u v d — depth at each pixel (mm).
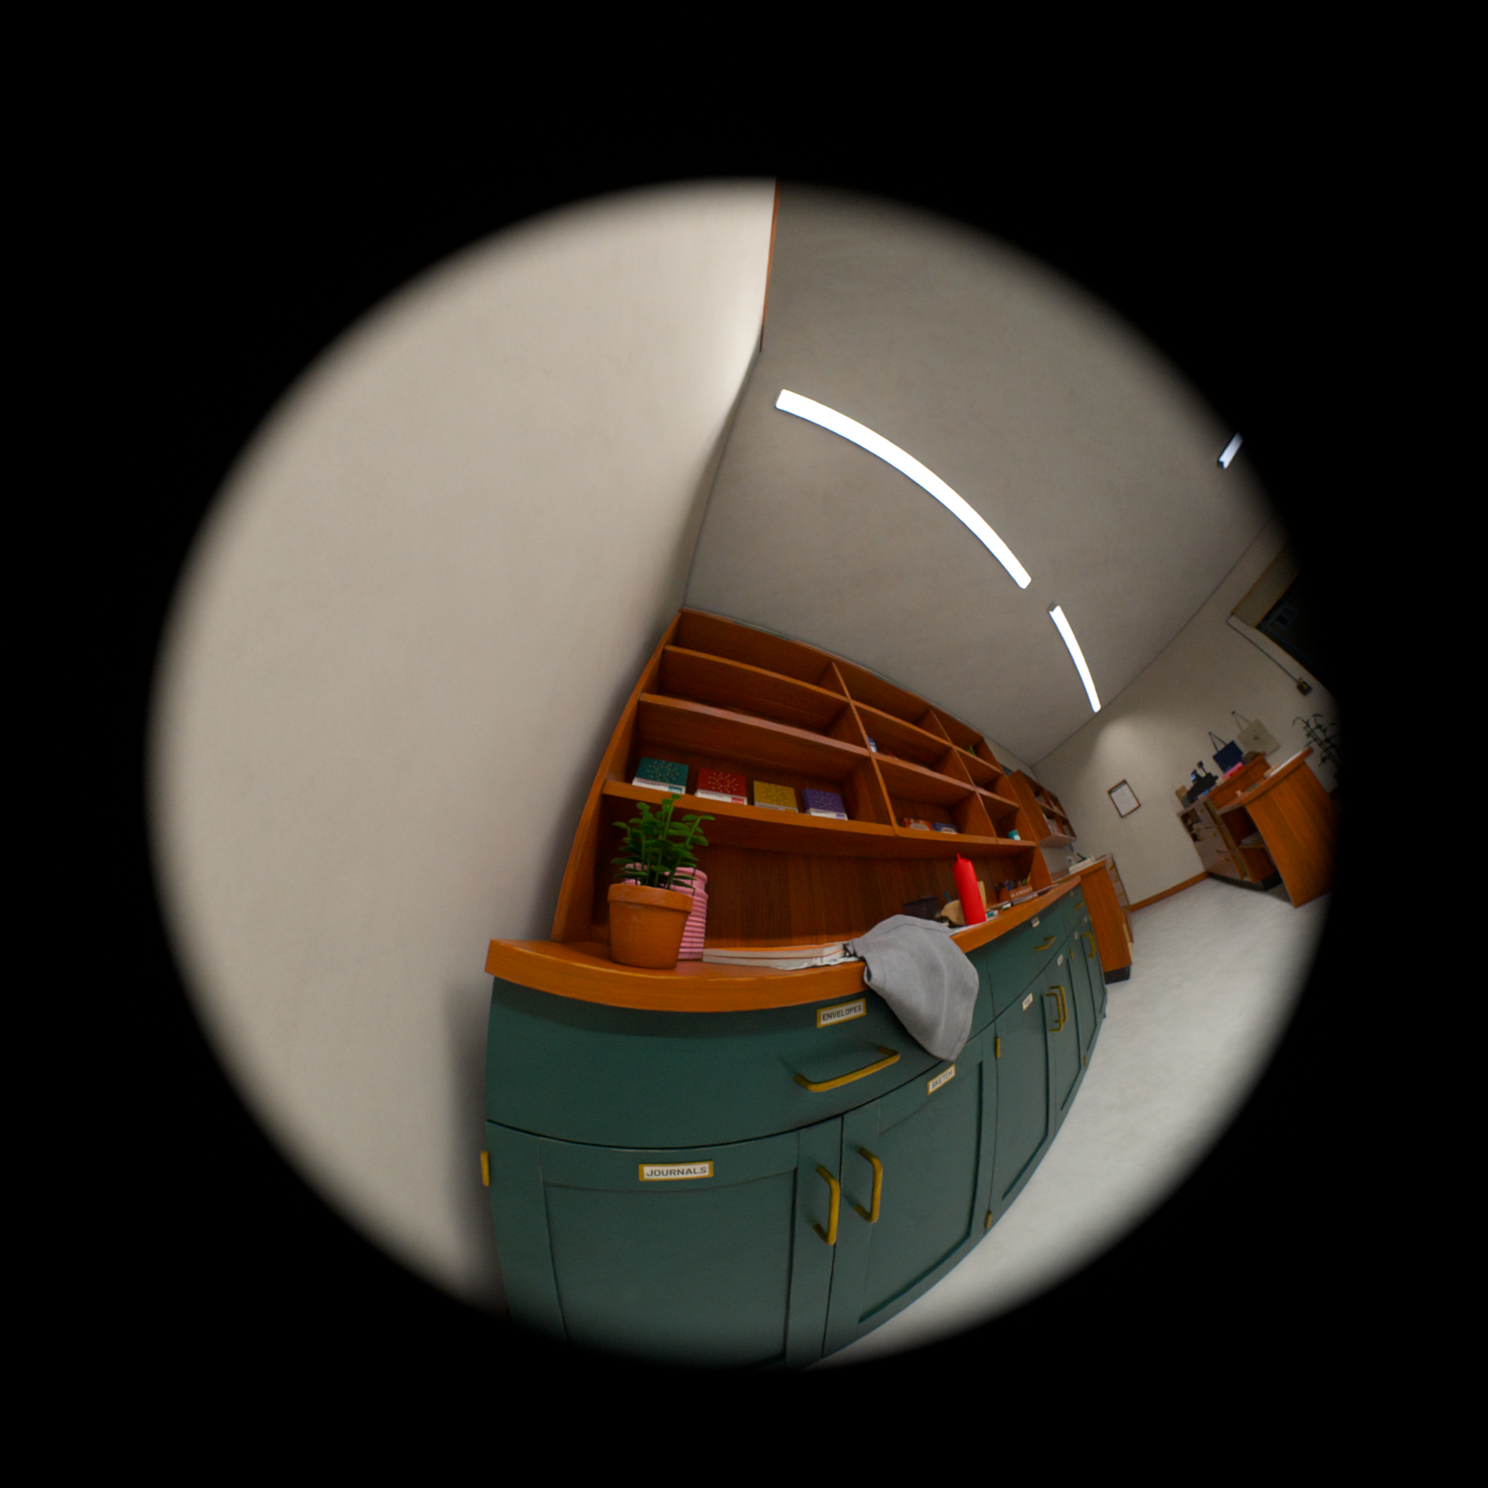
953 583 1275
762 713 1096
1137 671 1088
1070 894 614
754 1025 207
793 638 1818
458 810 190
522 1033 129
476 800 221
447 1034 102
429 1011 93
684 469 501
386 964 68
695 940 407
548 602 269
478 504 89
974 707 2204
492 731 235
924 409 407
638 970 215
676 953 272
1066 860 1800
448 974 138
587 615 402
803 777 962
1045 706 1997
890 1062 171
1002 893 934
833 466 825
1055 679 1670
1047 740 2467
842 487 923
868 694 1382
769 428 673
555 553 232
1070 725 2149
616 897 270
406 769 116
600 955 277
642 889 273
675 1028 186
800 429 665
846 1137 125
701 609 1641
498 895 266
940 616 1511
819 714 1092
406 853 115
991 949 340
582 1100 109
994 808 1232
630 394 130
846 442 692
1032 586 1061
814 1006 233
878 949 305
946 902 833
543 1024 144
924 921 341
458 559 104
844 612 1618
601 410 121
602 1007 177
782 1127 133
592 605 406
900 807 1057
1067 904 557
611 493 270
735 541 1253
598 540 317
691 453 473
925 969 261
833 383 410
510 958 156
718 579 1463
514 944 175
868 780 839
